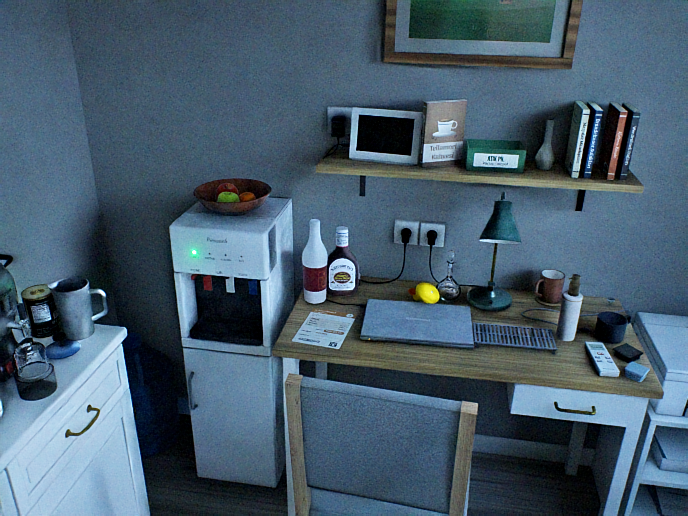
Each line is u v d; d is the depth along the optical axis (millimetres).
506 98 1914
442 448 1360
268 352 2013
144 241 2359
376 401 1340
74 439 1534
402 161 1910
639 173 1938
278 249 2005
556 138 1937
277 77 2010
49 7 1952
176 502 2225
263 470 2236
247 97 2055
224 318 2134
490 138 1973
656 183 1942
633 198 1973
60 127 2058
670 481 1904
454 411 1302
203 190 2019
